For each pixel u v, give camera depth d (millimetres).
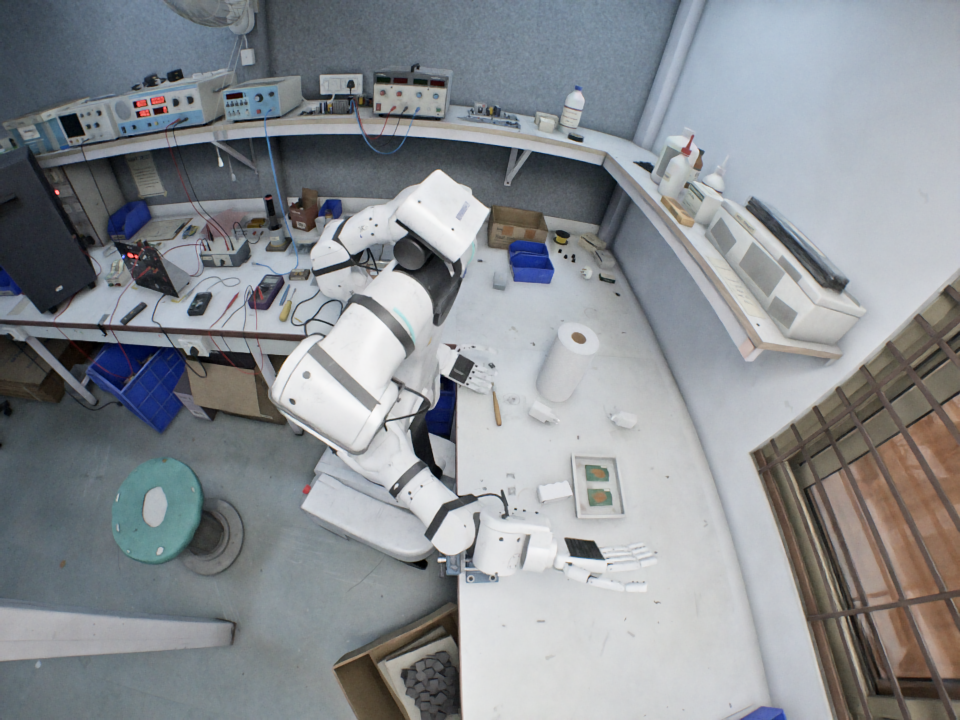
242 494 1456
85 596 904
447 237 408
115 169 1225
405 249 441
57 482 1161
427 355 628
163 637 656
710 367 1052
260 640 1060
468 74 1207
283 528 1404
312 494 1199
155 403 1457
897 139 389
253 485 1499
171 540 874
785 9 553
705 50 912
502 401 1067
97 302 1040
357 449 401
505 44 1110
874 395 514
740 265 662
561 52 1131
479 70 1195
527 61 1166
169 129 937
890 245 445
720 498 931
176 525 908
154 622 638
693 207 833
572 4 970
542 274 1447
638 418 1098
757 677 574
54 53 724
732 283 637
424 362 629
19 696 557
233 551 1255
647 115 1282
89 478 1244
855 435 569
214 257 1236
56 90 835
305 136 1346
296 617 1164
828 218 593
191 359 1381
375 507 1216
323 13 943
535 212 1666
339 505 1194
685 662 615
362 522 1171
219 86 930
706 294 688
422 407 878
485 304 1342
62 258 888
